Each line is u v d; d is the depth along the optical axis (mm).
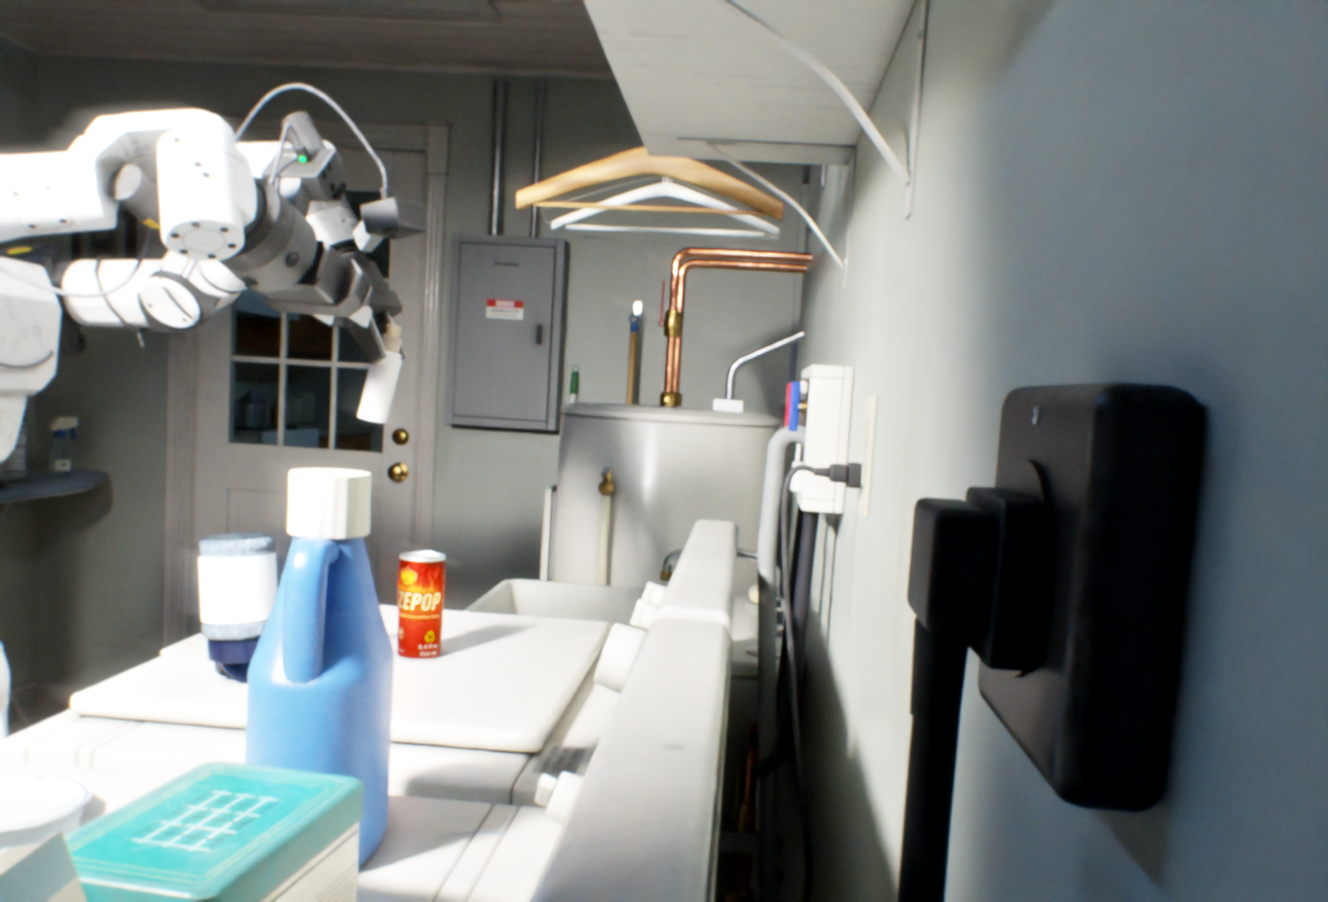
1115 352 363
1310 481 232
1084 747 294
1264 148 264
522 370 3621
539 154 3613
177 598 3866
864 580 1038
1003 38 574
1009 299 520
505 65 3598
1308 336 237
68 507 3881
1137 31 362
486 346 3623
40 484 3304
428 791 978
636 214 3649
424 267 3705
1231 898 254
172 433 3815
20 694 3867
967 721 549
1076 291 412
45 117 3768
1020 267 502
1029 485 339
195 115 970
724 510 2387
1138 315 343
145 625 3898
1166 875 292
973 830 520
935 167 774
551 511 2567
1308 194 241
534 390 3624
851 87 1199
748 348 3660
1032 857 419
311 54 3611
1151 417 285
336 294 1120
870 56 1088
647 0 970
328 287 1106
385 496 3830
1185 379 302
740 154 1564
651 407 2409
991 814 487
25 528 3850
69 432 3857
